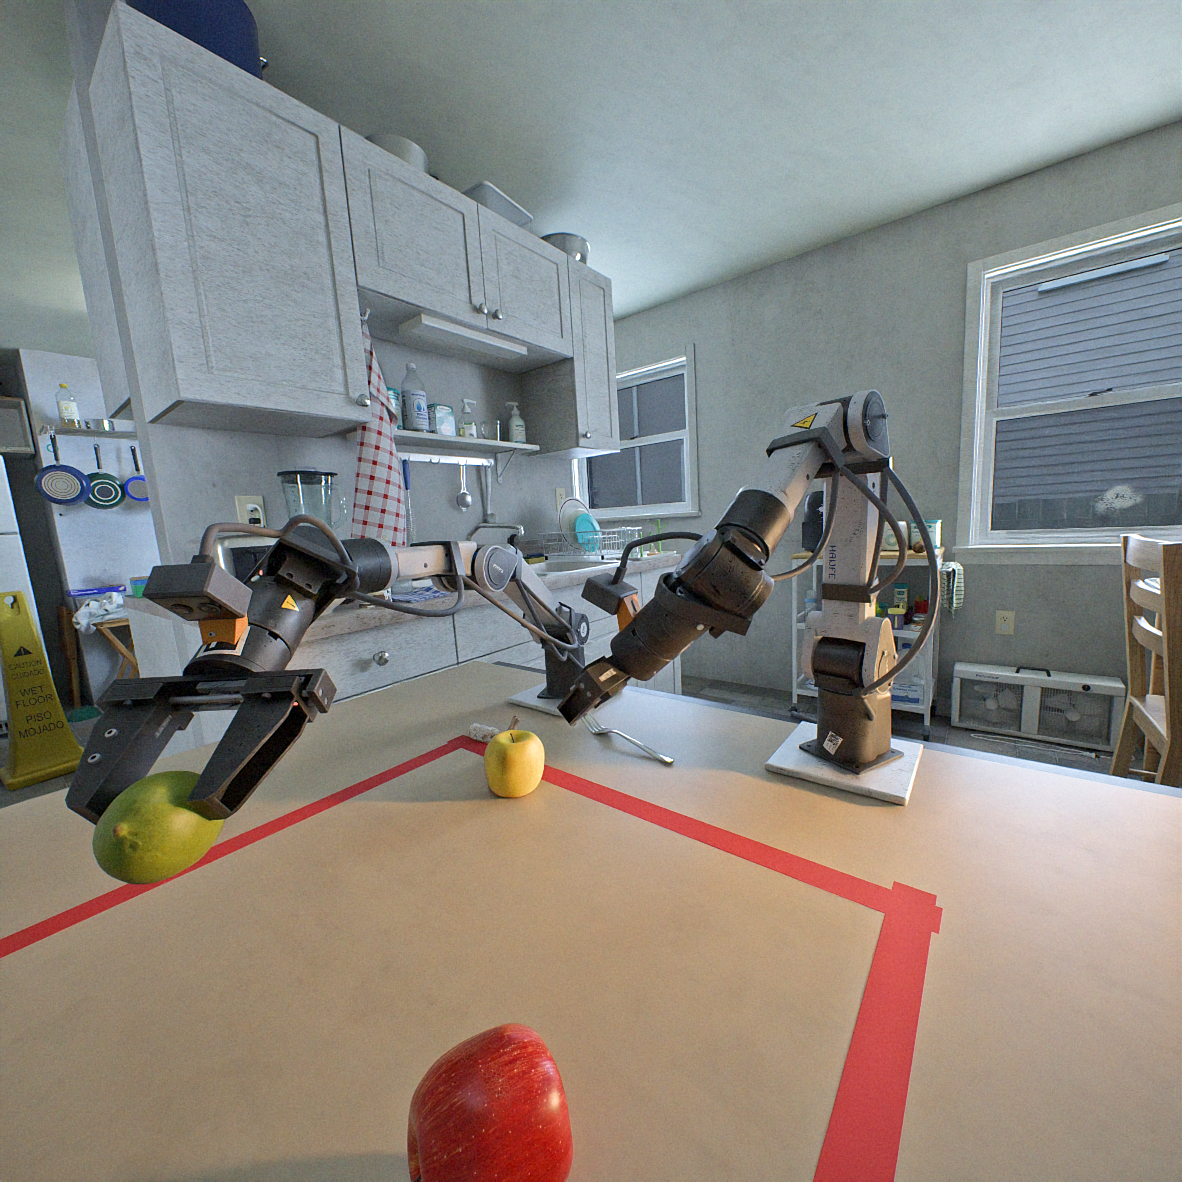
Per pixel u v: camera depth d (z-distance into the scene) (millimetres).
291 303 1234
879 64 1506
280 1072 307
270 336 1202
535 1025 328
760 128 1737
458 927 414
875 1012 322
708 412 3059
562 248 2101
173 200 1047
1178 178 1815
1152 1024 303
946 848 472
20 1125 284
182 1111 288
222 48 1120
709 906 420
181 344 1070
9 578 2976
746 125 1720
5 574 2962
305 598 420
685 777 631
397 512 1526
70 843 564
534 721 842
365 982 367
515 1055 241
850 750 611
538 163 1845
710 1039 312
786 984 346
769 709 2756
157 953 403
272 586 402
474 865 489
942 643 2497
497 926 412
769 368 2802
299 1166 260
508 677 1098
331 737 825
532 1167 214
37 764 2404
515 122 1649
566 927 407
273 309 1204
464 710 913
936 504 2425
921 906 405
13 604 2368
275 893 466
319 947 401
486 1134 213
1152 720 1352
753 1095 280
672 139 1765
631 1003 339
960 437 2328
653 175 1947
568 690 913
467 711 907
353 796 633
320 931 417
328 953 395
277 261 1205
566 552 2445
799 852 479
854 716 604
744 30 1376
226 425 1351
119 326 1288
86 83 1156
